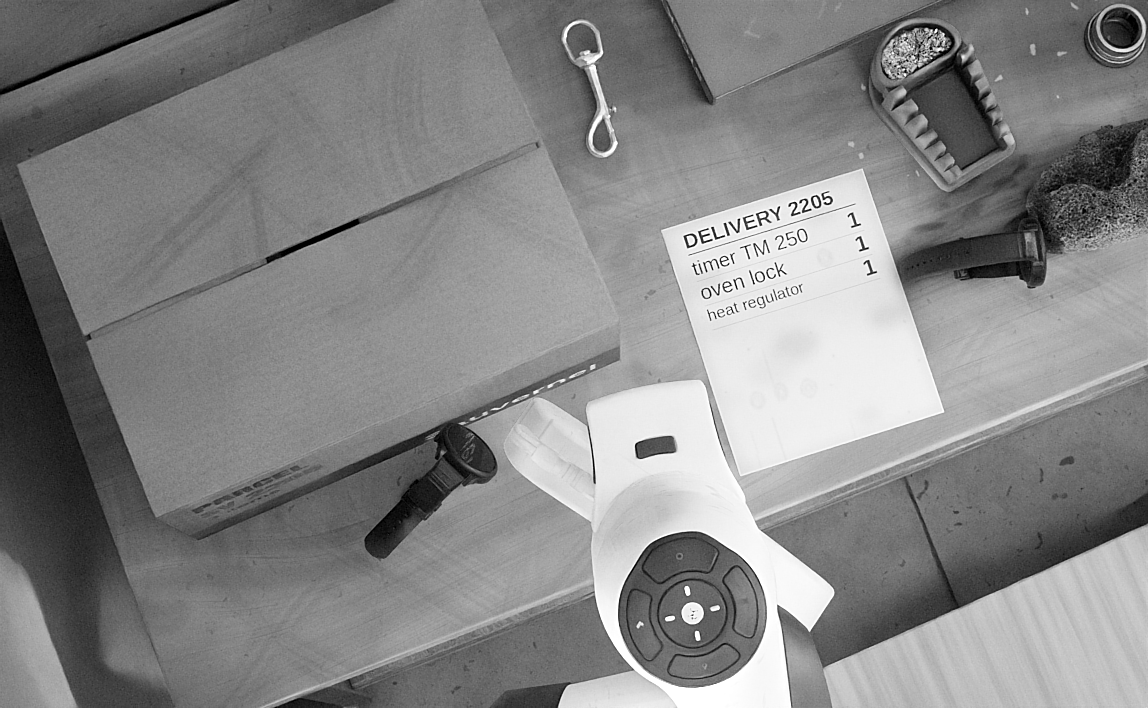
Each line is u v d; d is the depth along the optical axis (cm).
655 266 176.8
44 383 214.1
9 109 179.5
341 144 162.1
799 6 177.2
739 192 177.5
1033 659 179.7
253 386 159.8
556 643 258.5
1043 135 177.7
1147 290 175.8
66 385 176.3
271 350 160.1
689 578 117.3
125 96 179.4
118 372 160.1
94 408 176.0
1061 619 180.1
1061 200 171.5
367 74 162.8
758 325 175.9
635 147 178.1
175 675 173.0
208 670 173.0
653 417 131.5
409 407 159.4
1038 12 179.1
